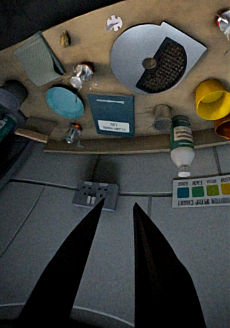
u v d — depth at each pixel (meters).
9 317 0.324
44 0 1.074
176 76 0.423
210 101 0.462
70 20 0.346
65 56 0.412
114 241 0.342
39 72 0.421
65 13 1.144
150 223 0.107
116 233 0.355
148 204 0.408
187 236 0.316
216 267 0.277
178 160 0.400
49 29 0.362
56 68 0.429
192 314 0.066
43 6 1.106
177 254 0.298
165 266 0.076
